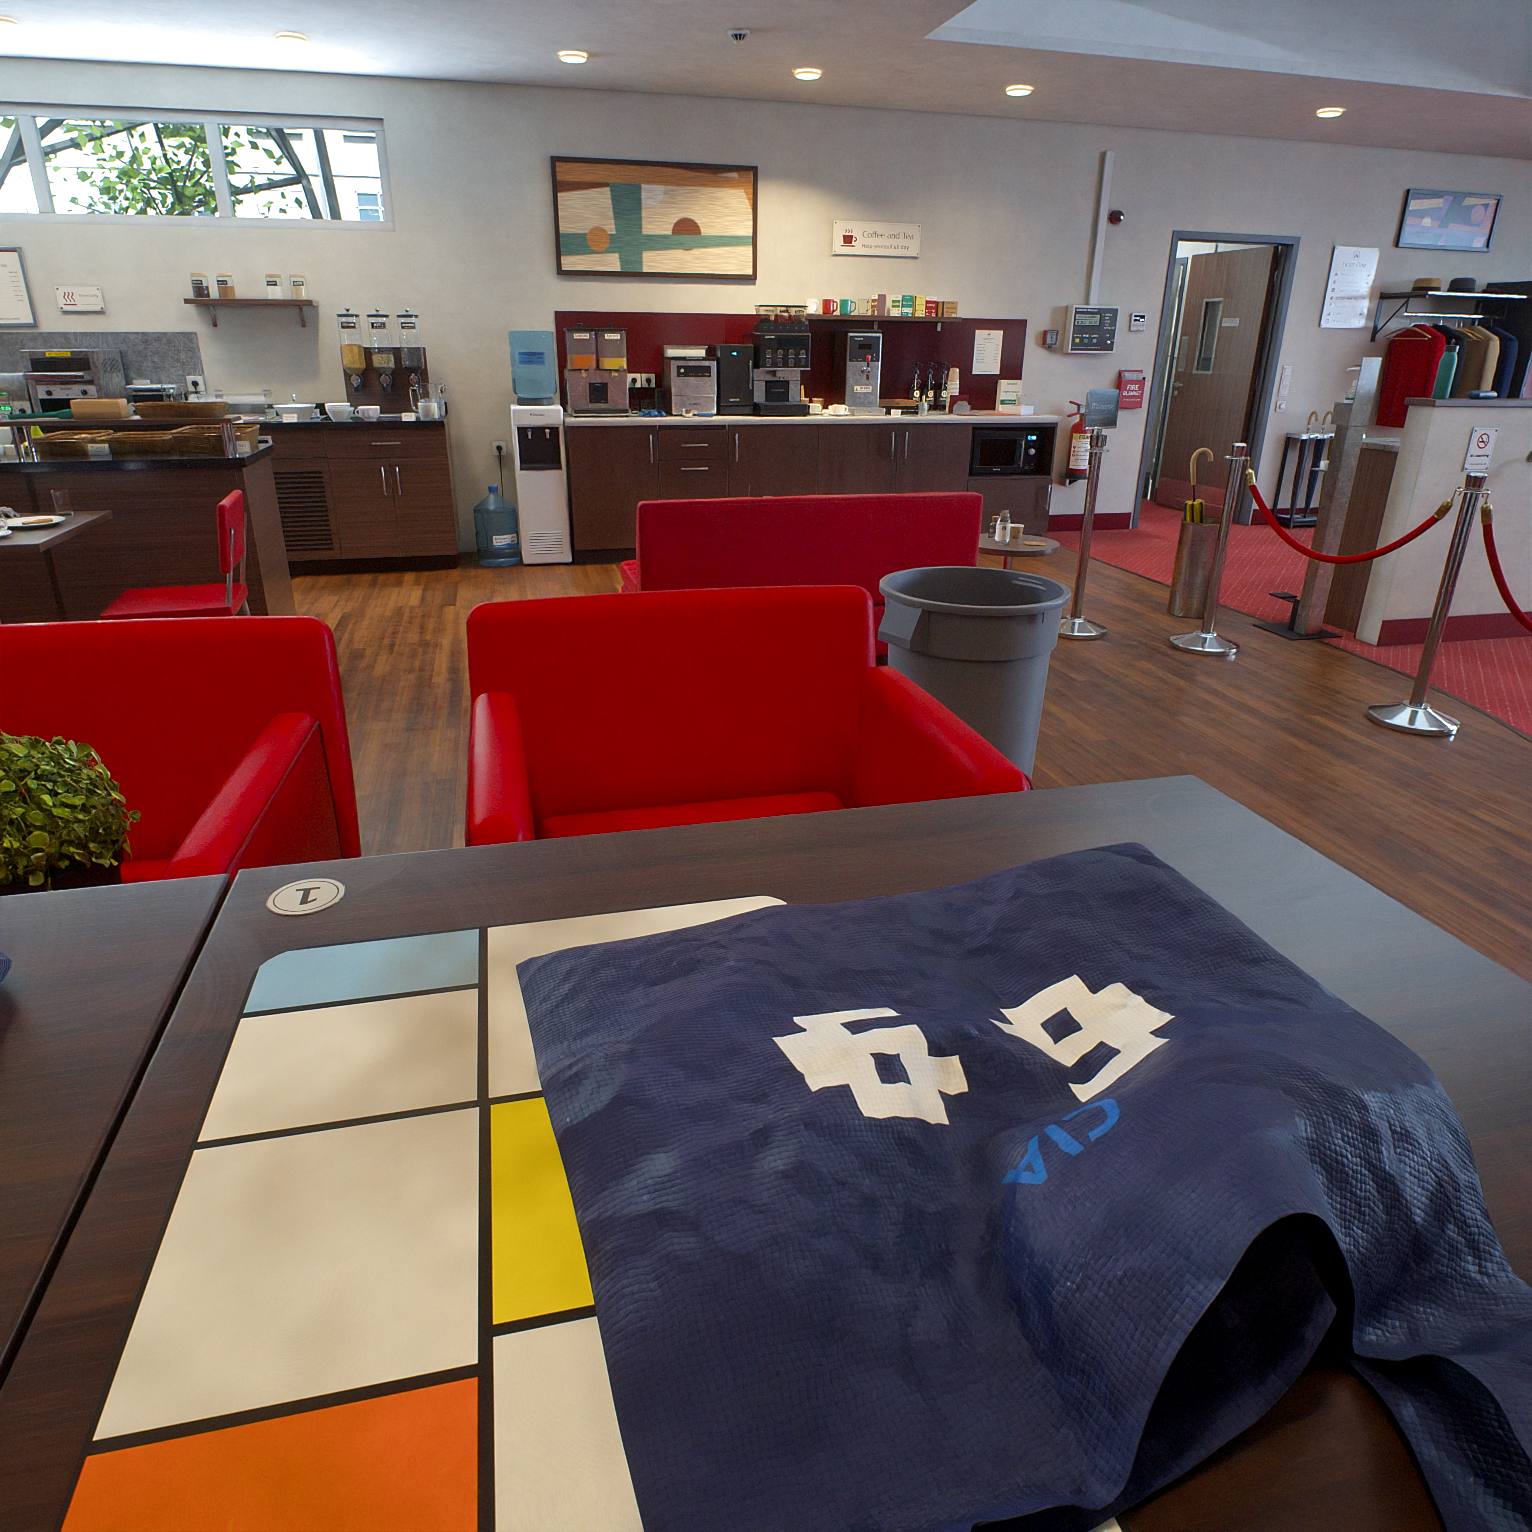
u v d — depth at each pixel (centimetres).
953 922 54.4
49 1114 40.8
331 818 99.5
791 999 45.5
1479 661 475.6
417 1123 40.3
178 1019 46.7
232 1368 30.5
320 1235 35.2
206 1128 39.9
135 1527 26.3
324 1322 32.0
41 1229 35.5
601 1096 37.6
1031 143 682.8
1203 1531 26.8
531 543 644.5
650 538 389.8
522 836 76.1
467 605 553.8
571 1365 30.8
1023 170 688.1
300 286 597.8
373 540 616.9
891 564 419.5
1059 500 786.0
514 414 613.7
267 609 432.0
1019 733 293.7
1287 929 55.0
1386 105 616.9
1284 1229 30.2
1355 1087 35.5
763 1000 45.0
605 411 629.4
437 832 298.8
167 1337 31.4
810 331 692.8
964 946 52.6
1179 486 898.1
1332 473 483.9
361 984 49.0
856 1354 29.8
